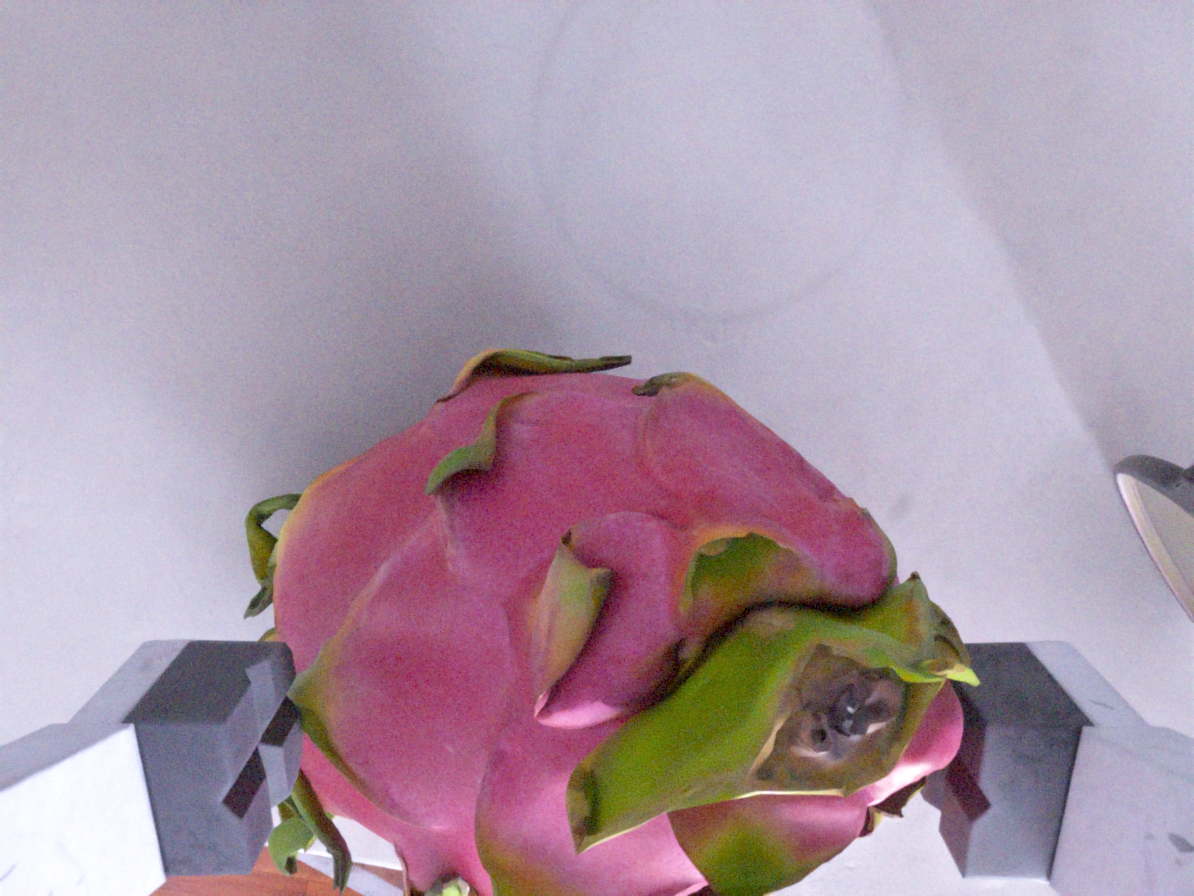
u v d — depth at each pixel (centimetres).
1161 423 16.4
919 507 16.9
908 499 16.9
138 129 15.0
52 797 7.4
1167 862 7.4
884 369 16.1
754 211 15.3
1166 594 17.4
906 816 19.0
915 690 6.8
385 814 10.6
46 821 7.4
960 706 7.8
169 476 16.7
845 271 15.6
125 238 15.5
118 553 17.2
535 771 8.5
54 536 17.1
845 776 6.5
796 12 14.4
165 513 17.0
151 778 8.2
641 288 15.7
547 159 15.1
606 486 8.7
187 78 14.7
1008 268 15.6
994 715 8.1
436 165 15.1
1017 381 16.2
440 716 9.2
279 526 17.0
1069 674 8.6
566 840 8.8
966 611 17.6
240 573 17.3
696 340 16.0
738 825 7.7
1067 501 16.9
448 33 14.5
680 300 15.8
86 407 16.4
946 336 16.0
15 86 14.8
